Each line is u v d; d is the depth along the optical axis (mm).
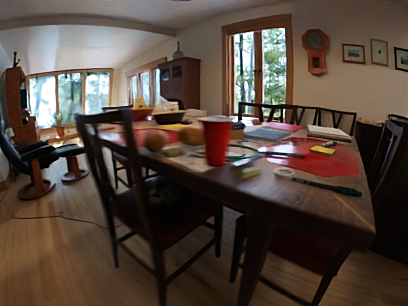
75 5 1453
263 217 297
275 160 465
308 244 520
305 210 247
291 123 1191
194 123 1187
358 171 372
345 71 1634
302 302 516
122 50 3683
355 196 267
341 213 226
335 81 1759
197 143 592
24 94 1941
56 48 2416
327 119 1957
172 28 3058
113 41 2975
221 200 354
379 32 1151
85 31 2151
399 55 1064
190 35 3035
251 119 2324
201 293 772
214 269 933
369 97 1517
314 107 1895
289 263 926
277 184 336
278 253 571
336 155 507
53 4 1203
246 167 392
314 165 424
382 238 760
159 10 2219
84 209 1429
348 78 1635
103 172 586
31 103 3508
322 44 1656
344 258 384
